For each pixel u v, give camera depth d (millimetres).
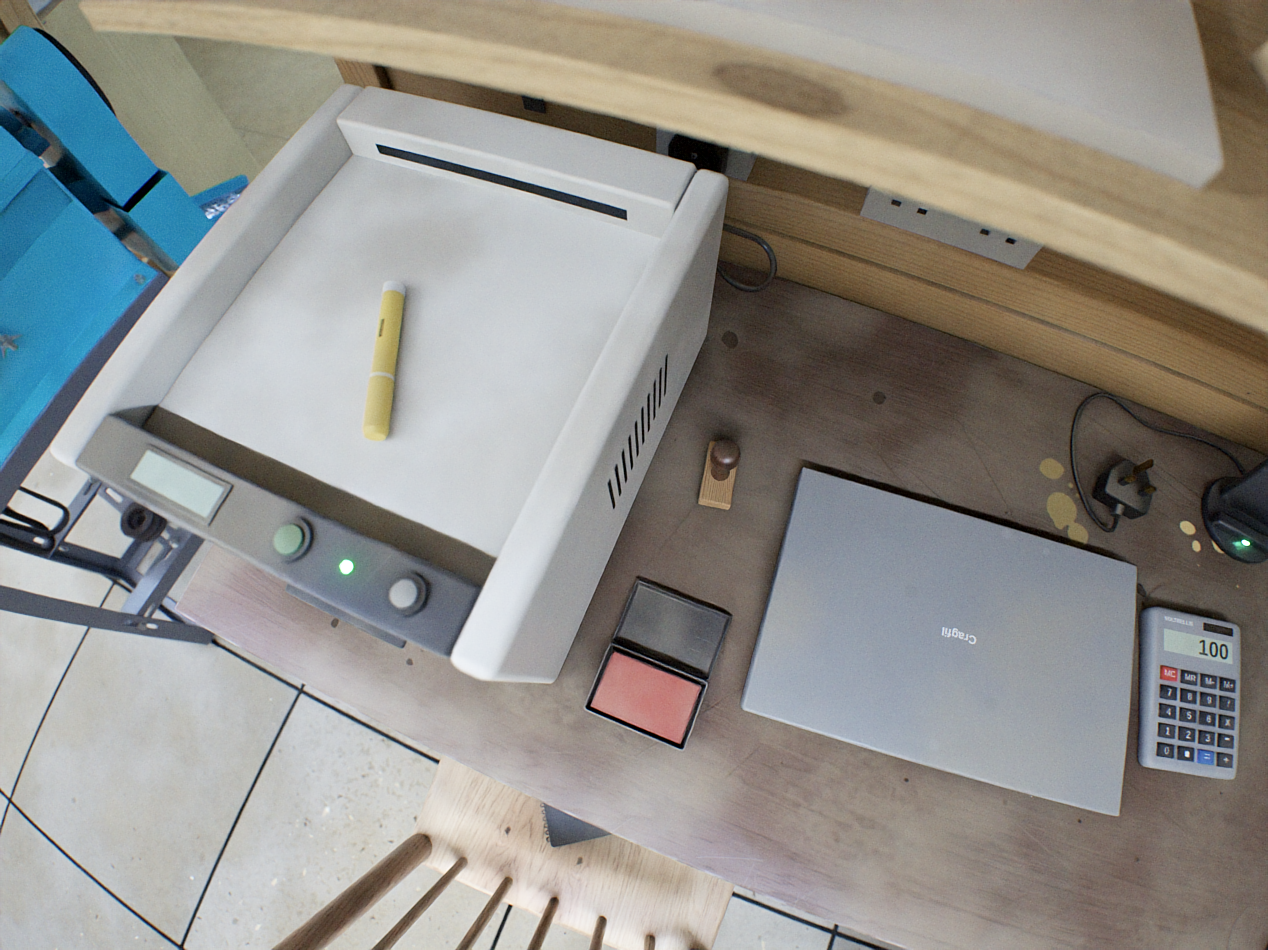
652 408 448
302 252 429
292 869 1038
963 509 538
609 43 206
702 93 196
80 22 907
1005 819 442
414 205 445
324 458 366
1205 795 442
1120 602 483
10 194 563
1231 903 407
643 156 416
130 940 963
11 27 717
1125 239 180
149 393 373
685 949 638
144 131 1157
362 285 417
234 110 1837
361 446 370
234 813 1071
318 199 450
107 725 1122
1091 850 431
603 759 461
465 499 357
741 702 466
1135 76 188
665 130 475
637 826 443
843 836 440
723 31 205
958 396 582
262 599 505
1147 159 183
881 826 442
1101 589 487
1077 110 180
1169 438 567
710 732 469
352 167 463
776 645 472
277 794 1088
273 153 1746
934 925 414
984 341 602
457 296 412
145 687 1156
